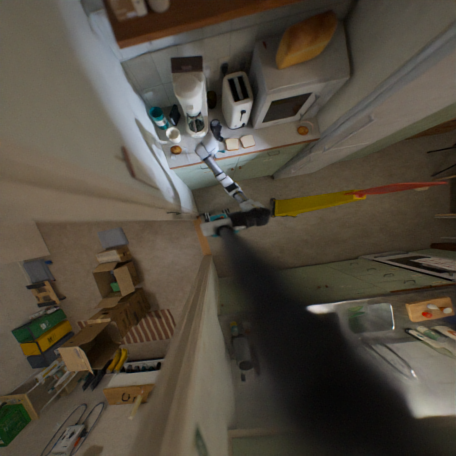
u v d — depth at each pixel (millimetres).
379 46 556
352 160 1749
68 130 274
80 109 321
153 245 2026
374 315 1233
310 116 887
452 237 1747
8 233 1752
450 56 442
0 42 204
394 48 521
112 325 1486
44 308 2228
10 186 196
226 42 648
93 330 1378
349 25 626
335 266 1726
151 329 2230
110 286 1915
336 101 770
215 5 455
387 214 1827
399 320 1093
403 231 1850
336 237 1898
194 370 476
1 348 1754
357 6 584
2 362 1733
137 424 1680
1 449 1570
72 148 271
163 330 2223
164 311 2167
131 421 1716
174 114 874
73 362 1227
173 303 2151
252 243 1960
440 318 1077
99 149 345
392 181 1765
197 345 563
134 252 2054
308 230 1900
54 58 291
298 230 1906
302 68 647
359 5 578
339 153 1195
